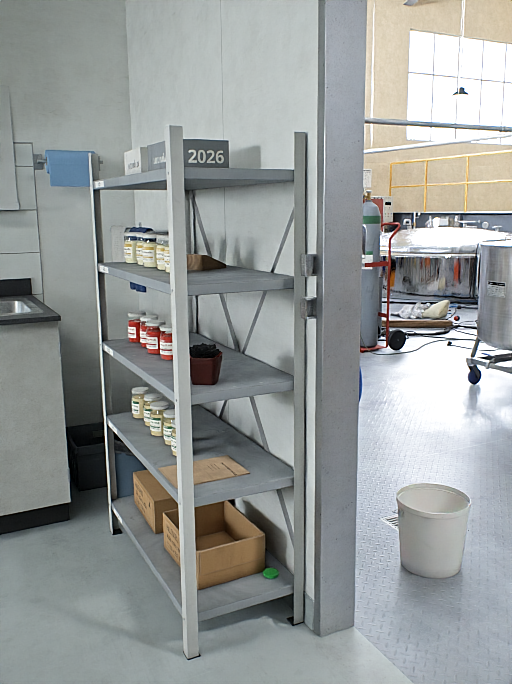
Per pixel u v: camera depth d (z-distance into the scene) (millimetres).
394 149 11727
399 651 1976
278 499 2214
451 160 15861
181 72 2619
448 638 2034
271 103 1996
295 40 1840
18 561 2504
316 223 1835
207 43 2370
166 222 2950
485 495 3041
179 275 1730
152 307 3257
